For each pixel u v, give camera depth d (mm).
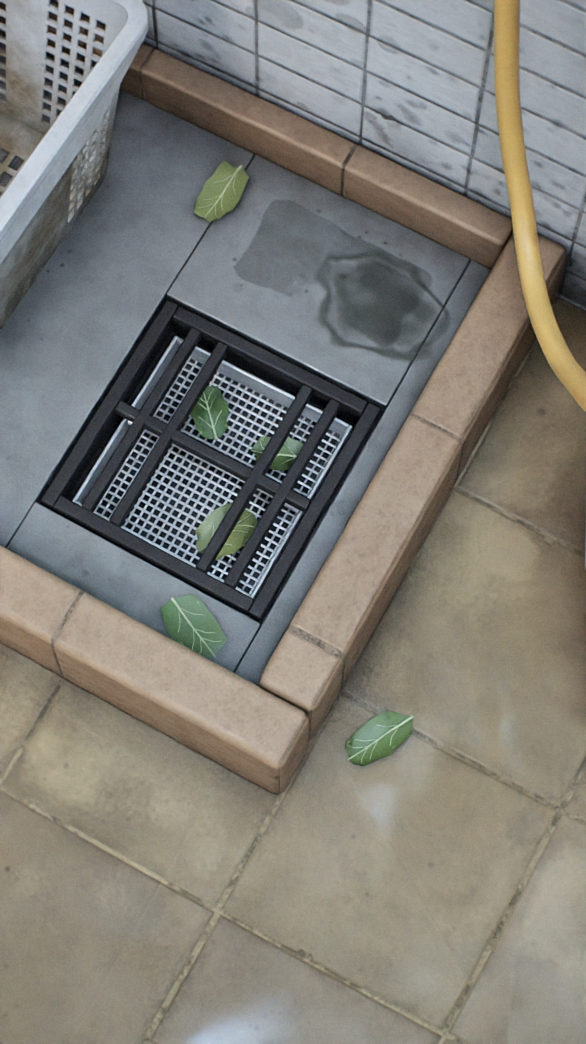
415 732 1602
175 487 1669
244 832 1574
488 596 1642
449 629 1632
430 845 1570
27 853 1567
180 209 1711
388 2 1485
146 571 1597
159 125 1741
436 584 1646
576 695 1613
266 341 1667
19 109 1723
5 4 1733
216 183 1716
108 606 1541
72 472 1627
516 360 1663
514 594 1643
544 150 1550
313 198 1715
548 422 1697
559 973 1534
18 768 1591
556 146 1536
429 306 1679
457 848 1569
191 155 1730
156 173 1724
